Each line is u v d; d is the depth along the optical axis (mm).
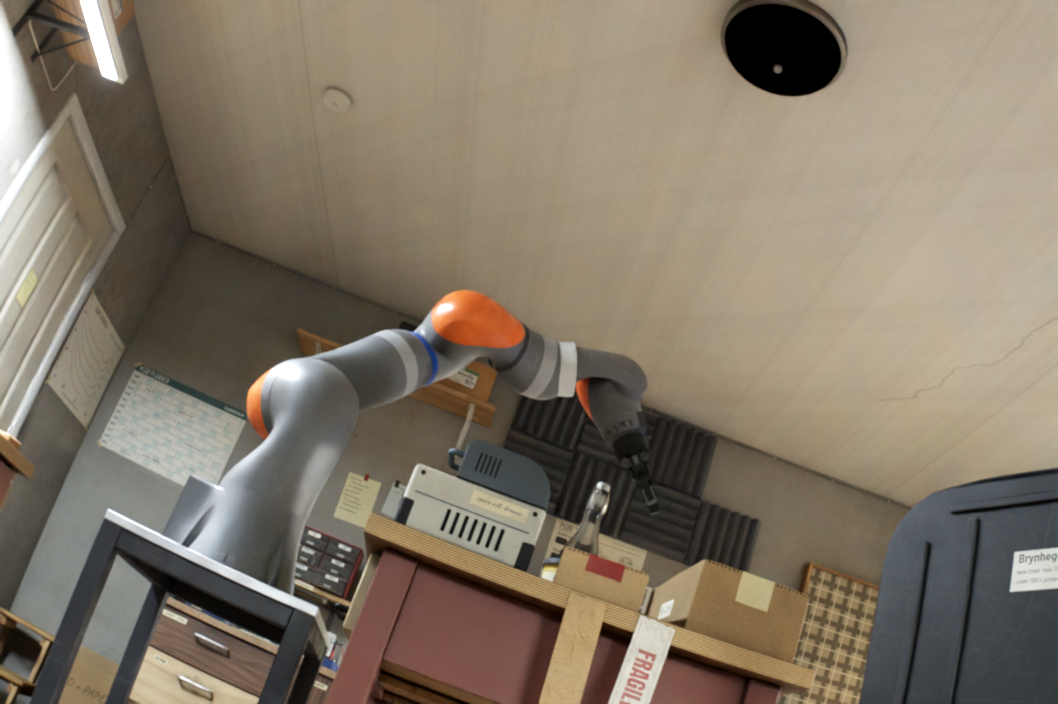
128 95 3337
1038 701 786
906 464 4243
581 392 2264
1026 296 2940
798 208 2983
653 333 3964
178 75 3390
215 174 3970
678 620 1272
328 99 3201
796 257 3207
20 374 3241
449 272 4069
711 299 3604
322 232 4119
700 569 1271
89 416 4006
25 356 3258
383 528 1182
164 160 3898
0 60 2422
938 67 2289
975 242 2815
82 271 3501
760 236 3175
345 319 4479
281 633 1808
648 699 1155
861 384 3773
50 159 2947
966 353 3339
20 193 2828
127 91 3316
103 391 4083
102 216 3512
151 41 3242
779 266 3283
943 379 3538
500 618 1204
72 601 1342
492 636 1193
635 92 2772
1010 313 3047
